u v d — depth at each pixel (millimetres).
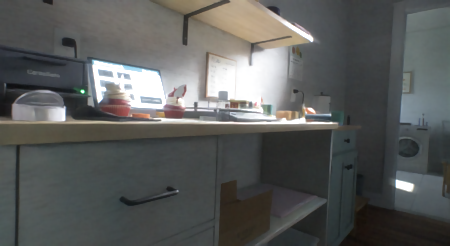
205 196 595
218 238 638
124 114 591
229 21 1108
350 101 2780
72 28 749
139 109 743
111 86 575
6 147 317
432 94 4681
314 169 1310
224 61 1249
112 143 420
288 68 1785
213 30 1199
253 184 1481
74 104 542
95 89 679
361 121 2703
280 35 1271
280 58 1693
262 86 1544
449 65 4527
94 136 379
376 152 2604
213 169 611
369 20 2658
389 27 2536
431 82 4692
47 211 354
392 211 2454
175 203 528
